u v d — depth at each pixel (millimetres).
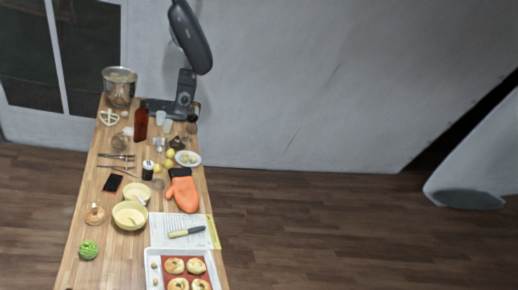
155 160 1514
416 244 2627
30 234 2249
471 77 2634
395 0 2231
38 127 2915
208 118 2755
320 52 2406
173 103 1860
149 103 1855
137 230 1160
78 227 1136
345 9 2231
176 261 998
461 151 2947
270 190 2971
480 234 2777
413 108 2783
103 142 1570
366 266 2406
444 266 2489
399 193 3097
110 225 1163
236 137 2916
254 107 2696
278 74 2500
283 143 2973
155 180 1377
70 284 960
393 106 2753
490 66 2587
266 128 2847
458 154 2963
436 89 2677
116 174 1381
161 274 1025
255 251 2387
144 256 1027
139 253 1080
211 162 3131
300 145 3007
